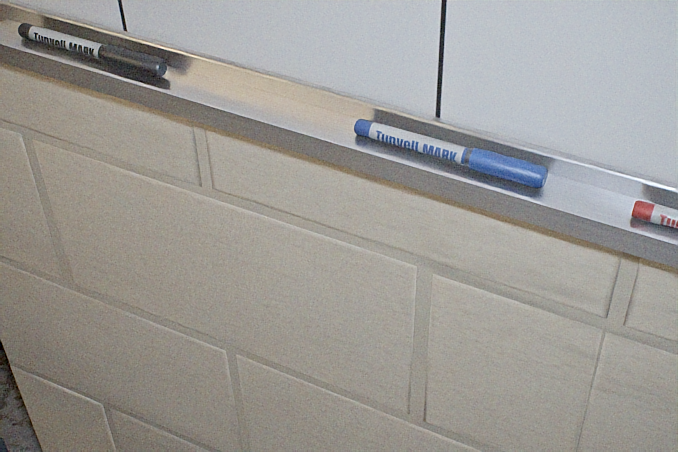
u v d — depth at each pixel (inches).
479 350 33.32
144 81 29.83
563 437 34.18
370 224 31.87
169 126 33.36
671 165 24.74
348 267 33.76
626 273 28.37
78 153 36.83
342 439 40.80
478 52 25.26
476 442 36.77
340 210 32.11
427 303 33.13
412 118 27.32
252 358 40.16
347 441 40.72
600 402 32.19
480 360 33.62
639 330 29.44
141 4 29.67
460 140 27.02
